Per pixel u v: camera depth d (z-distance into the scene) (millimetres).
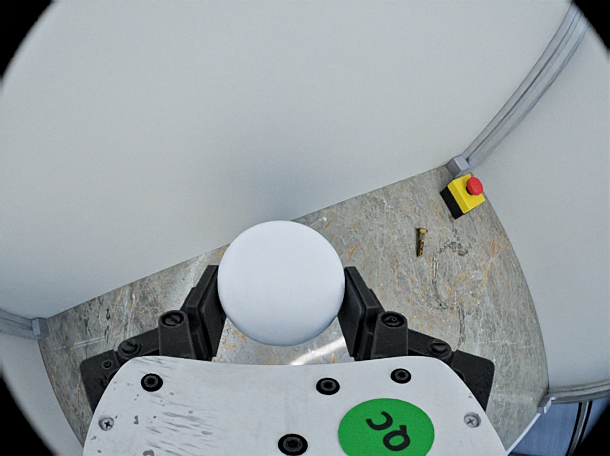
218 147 199
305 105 199
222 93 150
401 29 147
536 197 382
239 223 351
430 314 400
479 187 427
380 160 366
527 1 91
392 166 408
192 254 369
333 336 369
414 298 408
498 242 482
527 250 440
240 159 228
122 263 280
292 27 122
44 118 69
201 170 214
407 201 480
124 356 61
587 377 196
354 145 296
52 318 272
